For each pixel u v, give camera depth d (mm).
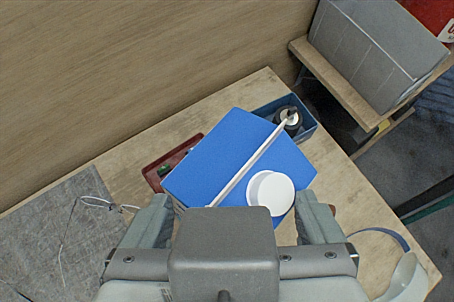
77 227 515
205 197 209
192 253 90
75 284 475
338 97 634
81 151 538
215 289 88
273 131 225
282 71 782
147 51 449
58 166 527
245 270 86
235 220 108
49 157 492
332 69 653
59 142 481
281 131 225
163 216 182
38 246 493
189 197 212
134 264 120
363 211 579
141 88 509
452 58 721
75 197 537
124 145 592
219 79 635
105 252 503
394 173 1640
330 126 948
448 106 1891
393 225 571
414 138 1751
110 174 565
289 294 101
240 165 216
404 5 674
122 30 389
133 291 104
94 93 448
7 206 514
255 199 204
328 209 177
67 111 440
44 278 472
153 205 191
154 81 515
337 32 591
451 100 1918
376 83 575
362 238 556
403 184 1617
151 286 107
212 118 633
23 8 278
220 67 602
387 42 664
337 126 933
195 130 619
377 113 615
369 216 575
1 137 389
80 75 404
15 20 282
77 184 547
